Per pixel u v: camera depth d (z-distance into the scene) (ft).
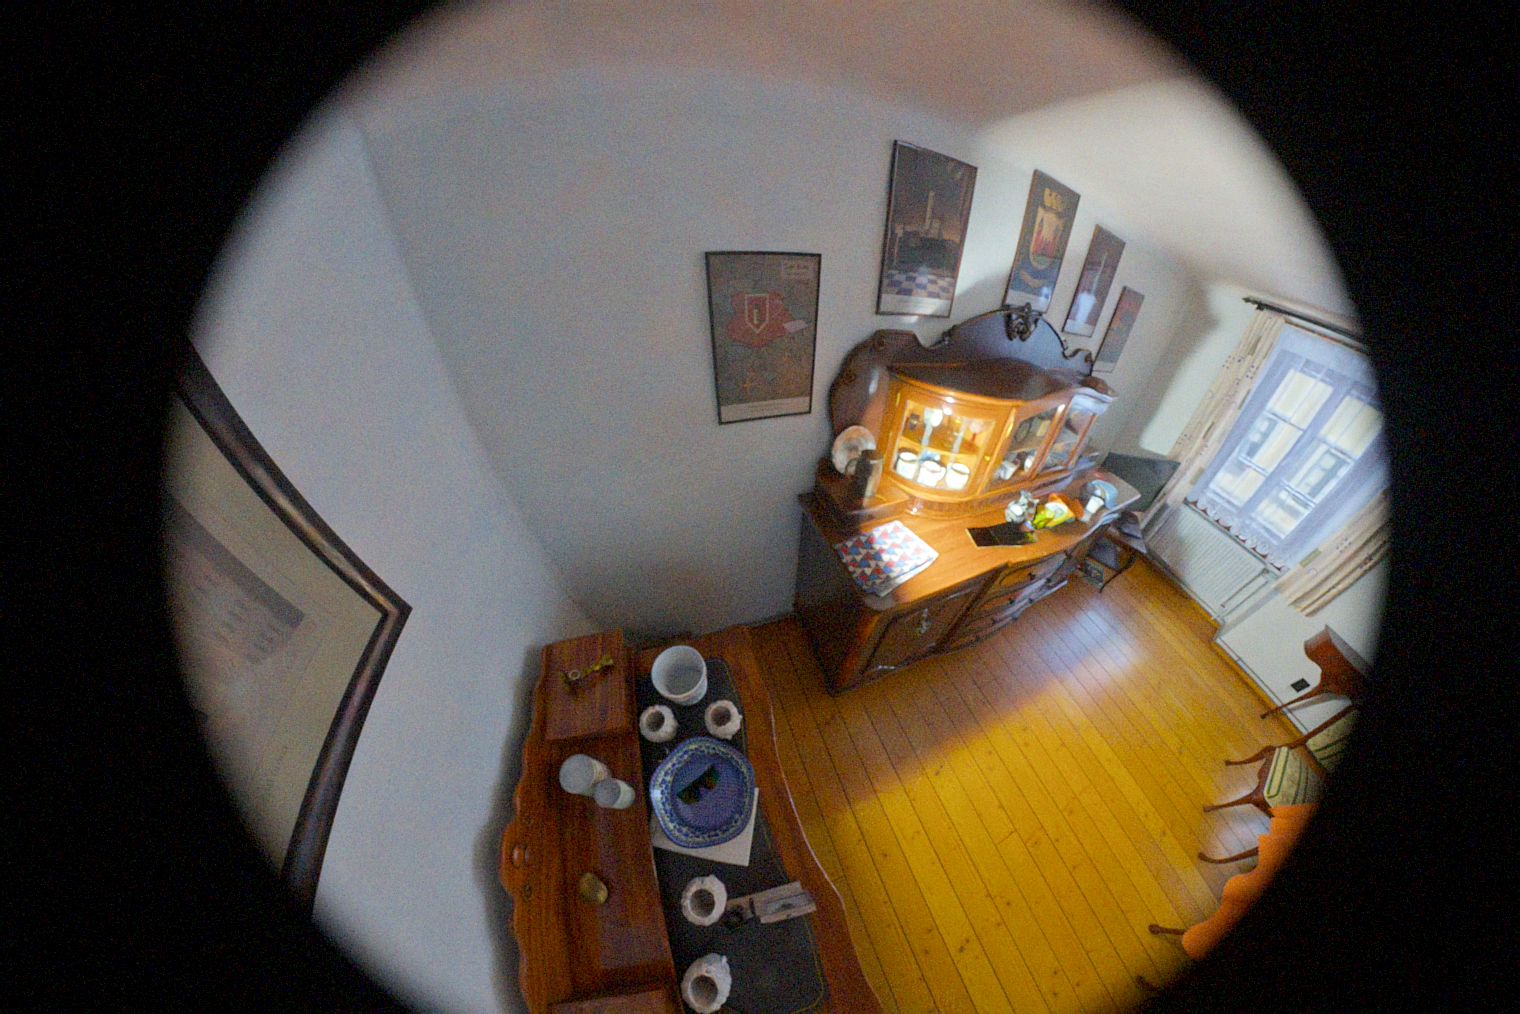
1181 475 5.545
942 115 1.960
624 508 3.888
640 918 1.606
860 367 3.576
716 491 4.201
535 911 1.317
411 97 0.904
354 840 0.715
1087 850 3.053
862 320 3.306
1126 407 6.560
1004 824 3.640
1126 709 4.645
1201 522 5.772
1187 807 2.999
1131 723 4.419
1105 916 2.279
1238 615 5.052
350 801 0.793
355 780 0.867
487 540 2.732
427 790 1.254
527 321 2.293
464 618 2.158
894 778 4.406
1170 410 5.810
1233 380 4.032
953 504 4.069
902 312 3.322
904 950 2.555
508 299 2.121
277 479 0.796
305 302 0.908
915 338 3.494
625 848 1.998
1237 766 3.134
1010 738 4.673
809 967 1.492
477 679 2.098
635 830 2.118
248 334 0.631
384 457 1.579
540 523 3.591
